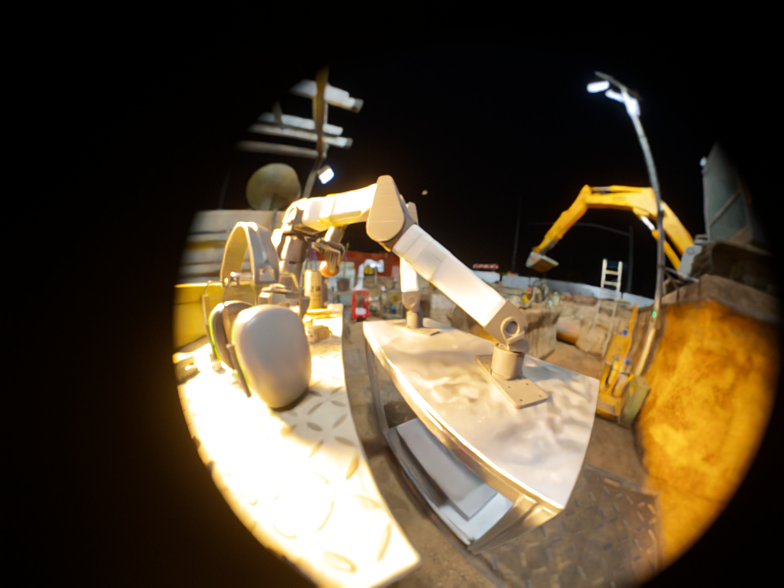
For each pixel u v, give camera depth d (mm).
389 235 189
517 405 222
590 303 5145
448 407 212
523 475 114
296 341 99
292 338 94
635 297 4805
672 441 462
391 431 748
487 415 206
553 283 7008
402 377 268
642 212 1555
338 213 176
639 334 2018
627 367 1619
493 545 147
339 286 1900
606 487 492
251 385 51
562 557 197
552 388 289
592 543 216
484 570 184
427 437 679
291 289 187
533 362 416
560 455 136
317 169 482
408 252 215
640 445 681
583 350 3376
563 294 6569
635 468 544
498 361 293
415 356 364
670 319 988
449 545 285
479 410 215
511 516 113
